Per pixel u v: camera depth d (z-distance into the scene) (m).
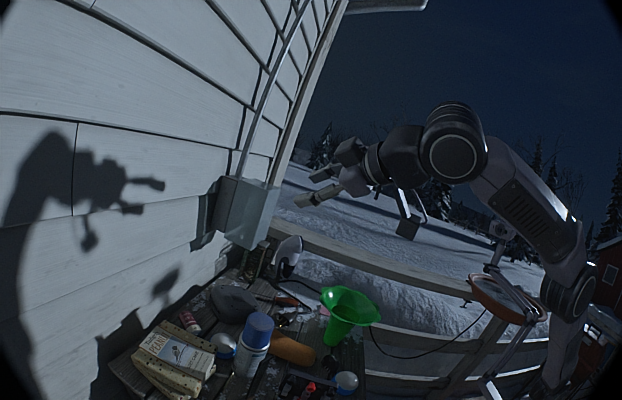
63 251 0.128
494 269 0.525
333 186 0.254
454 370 0.771
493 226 0.535
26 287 0.060
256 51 0.397
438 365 0.899
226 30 0.297
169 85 0.240
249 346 0.280
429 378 0.777
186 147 0.333
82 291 0.159
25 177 0.072
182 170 0.335
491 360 0.854
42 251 0.096
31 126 0.071
